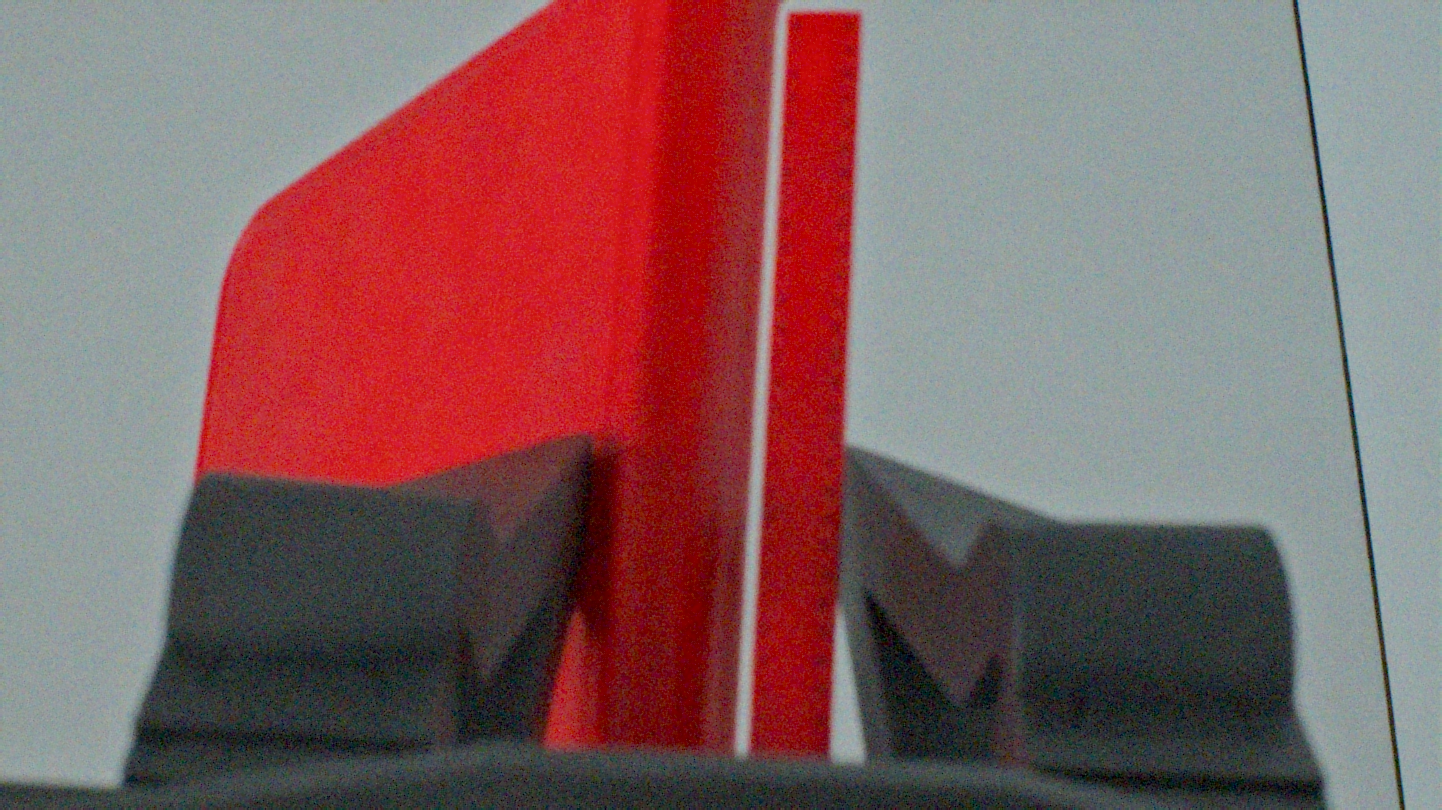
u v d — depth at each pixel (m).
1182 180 0.725
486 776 0.171
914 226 0.704
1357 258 0.725
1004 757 0.214
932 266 0.705
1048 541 0.215
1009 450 0.709
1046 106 0.716
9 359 0.642
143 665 0.648
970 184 0.709
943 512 0.254
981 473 0.707
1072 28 0.718
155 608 0.649
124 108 0.651
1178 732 0.207
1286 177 0.734
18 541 0.641
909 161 0.705
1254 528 0.219
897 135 0.704
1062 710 0.209
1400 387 0.713
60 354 0.645
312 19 0.665
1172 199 0.724
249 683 0.205
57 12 0.648
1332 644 0.732
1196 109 0.727
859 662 0.272
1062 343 0.714
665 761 0.172
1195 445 0.723
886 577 0.260
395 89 0.669
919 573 0.246
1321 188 0.864
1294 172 0.734
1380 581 0.733
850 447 0.284
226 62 0.658
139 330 0.650
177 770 0.195
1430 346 0.699
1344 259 0.730
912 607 0.248
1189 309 0.724
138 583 0.648
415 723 0.201
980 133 0.710
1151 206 0.723
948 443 0.705
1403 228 0.703
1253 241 0.730
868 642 0.268
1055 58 0.717
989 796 0.171
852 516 0.277
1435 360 0.697
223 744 0.198
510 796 0.171
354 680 0.207
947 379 0.705
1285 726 0.208
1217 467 0.725
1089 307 0.717
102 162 0.650
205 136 0.656
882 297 0.701
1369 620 0.735
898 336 0.702
